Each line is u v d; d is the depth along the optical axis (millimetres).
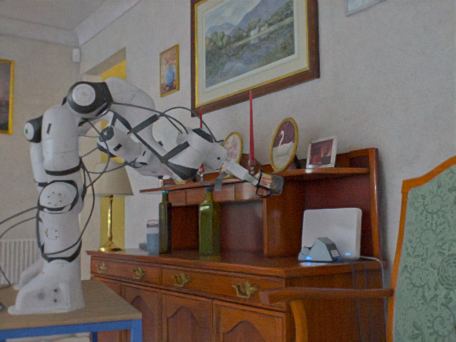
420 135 1847
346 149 2118
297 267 1647
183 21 3219
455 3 750
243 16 2699
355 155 2000
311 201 2188
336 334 1737
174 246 2778
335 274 1758
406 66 1907
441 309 1482
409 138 1883
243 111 2685
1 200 4193
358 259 1940
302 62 2329
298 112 2355
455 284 1468
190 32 3080
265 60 2538
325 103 2224
